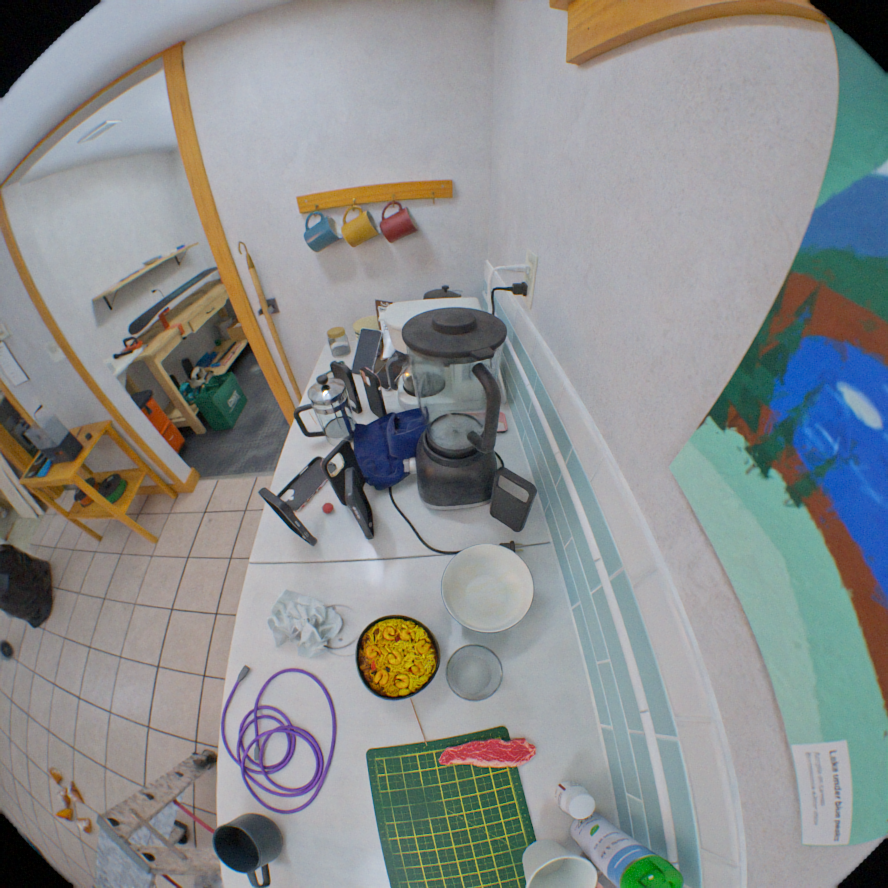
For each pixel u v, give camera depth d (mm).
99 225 1170
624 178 244
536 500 654
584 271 374
